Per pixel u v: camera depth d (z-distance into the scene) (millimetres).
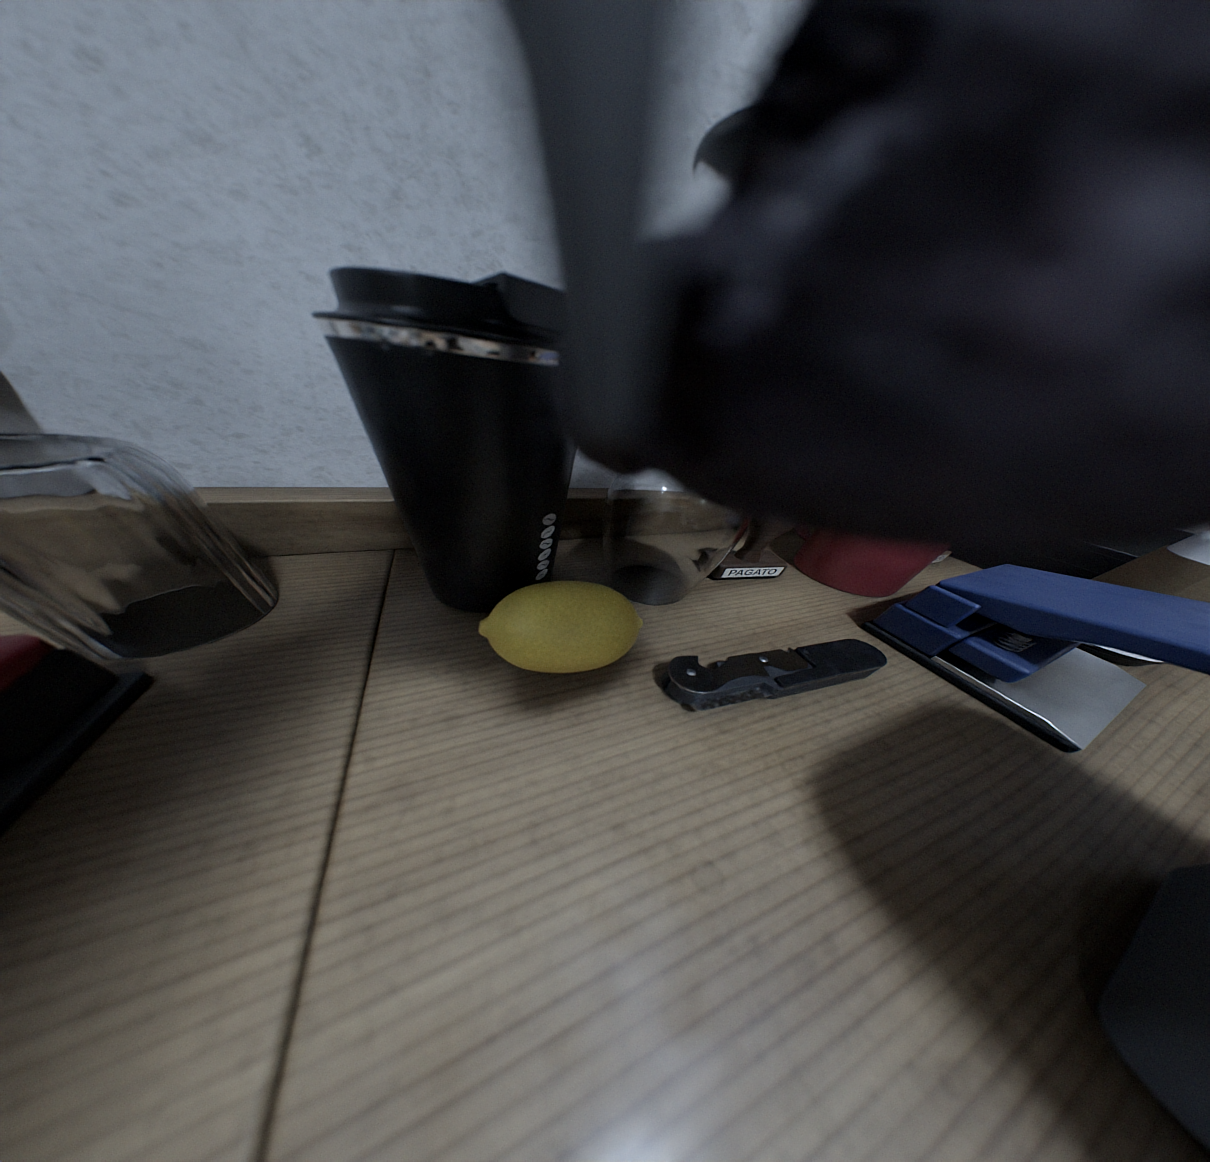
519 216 159
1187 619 146
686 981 80
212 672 136
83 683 110
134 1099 60
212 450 185
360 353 94
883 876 103
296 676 139
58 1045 64
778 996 80
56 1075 61
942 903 99
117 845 89
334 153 131
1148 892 107
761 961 84
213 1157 57
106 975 71
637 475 56
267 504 188
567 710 140
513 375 99
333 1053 67
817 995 80
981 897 101
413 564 222
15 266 127
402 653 156
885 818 118
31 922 76
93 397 157
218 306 149
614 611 138
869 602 250
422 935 81
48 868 84
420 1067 66
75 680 108
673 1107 66
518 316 92
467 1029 71
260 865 89
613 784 117
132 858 87
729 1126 65
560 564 245
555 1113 64
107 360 150
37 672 100
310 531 207
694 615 210
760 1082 69
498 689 145
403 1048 68
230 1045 66
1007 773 139
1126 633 137
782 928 90
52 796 96
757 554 245
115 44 105
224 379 166
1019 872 108
